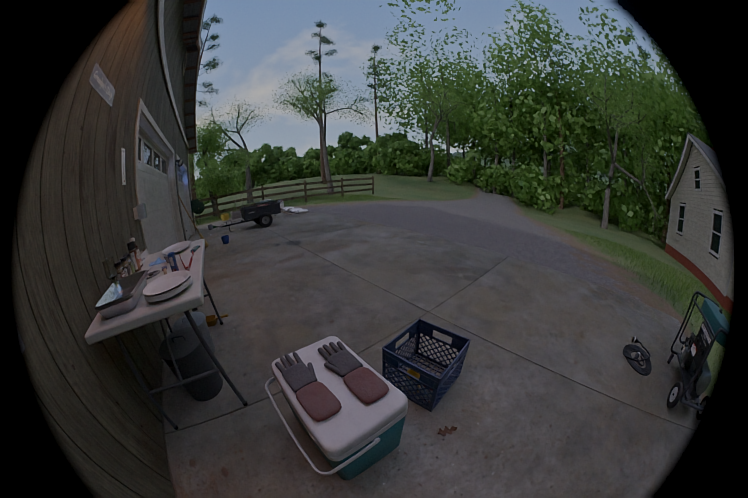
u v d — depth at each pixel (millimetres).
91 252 468
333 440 527
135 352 741
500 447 705
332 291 2225
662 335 807
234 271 2776
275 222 6196
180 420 745
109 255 669
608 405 636
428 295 2097
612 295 1712
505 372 1143
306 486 600
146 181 1689
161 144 2054
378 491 597
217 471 556
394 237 4067
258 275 2632
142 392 632
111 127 495
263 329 1633
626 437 365
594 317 1440
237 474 578
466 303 1927
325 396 661
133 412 454
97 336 337
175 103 2482
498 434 775
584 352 1106
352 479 651
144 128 1277
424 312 1836
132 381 581
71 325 233
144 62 561
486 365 1225
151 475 280
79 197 327
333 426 574
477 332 1539
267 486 563
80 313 315
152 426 549
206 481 481
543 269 2550
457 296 2052
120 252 827
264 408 971
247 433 805
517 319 1626
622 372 783
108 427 222
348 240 3957
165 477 361
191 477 463
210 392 947
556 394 884
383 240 3895
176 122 2926
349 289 2258
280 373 772
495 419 860
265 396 1048
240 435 784
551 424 721
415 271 2628
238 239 4538
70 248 283
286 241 4090
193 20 1052
